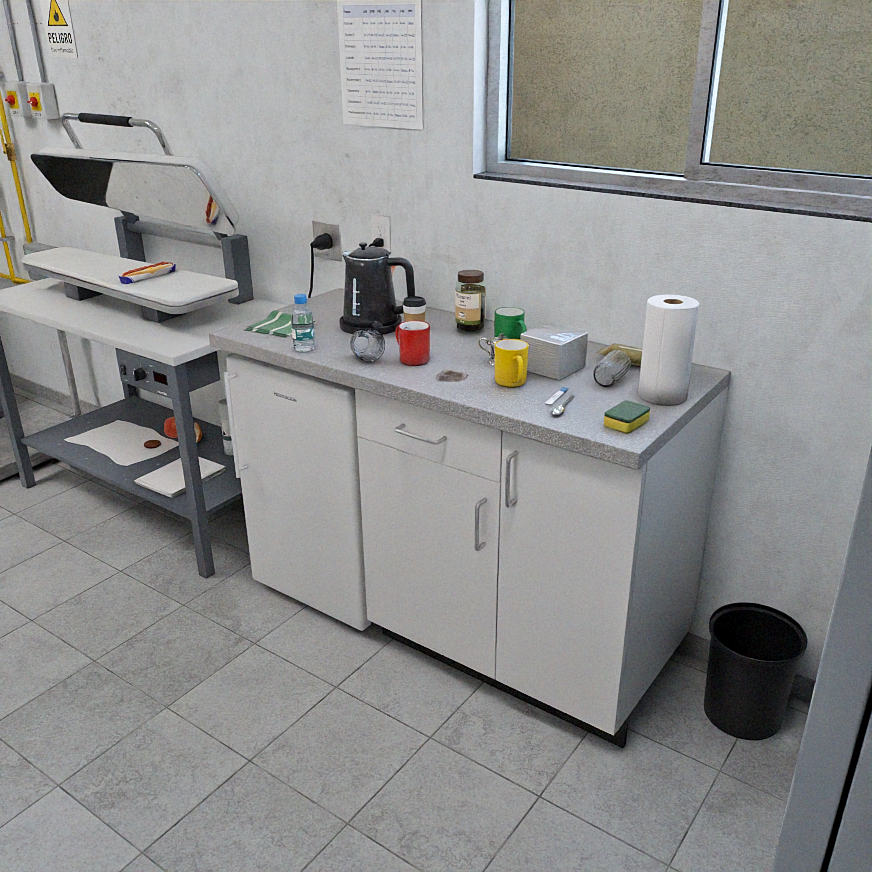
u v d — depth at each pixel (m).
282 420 2.458
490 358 2.232
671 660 2.539
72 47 3.230
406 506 2.284
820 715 0.289
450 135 2.415
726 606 2.321
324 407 2.333
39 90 3.347
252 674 2.497
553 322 2.438
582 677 2.133
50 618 2.736
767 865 1.925
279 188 2.874
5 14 3.368
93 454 3.281
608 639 2.039
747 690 2.182
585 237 2.286
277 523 2.652
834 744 0.290
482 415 1.980
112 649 2.602
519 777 2.153
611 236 2.241
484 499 2.100
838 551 2.188
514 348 2.123
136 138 3.210
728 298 2.120
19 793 2.118
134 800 2.097
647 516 1.918
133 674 2.500
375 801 2.089
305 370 2.280
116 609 2.776
